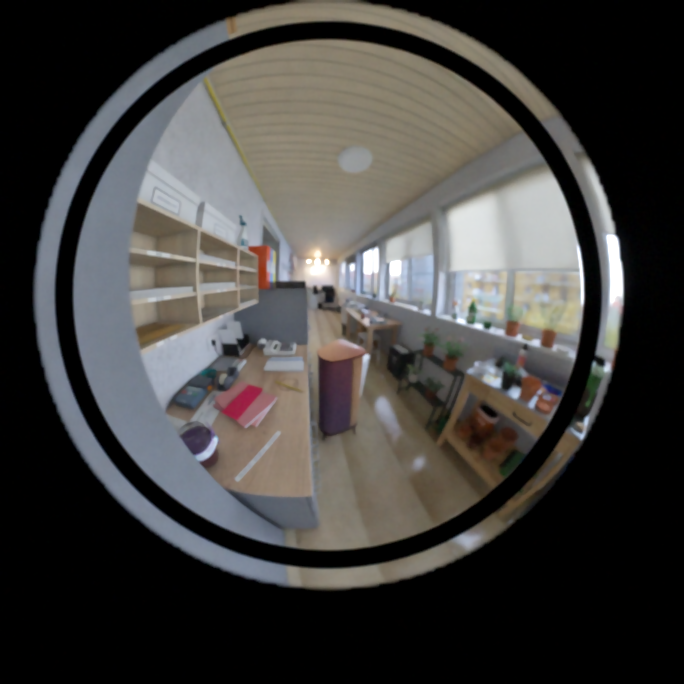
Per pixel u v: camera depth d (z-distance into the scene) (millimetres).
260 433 357
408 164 1041
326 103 532
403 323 2105
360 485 547
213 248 640
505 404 381
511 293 734
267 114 572
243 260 989
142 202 156
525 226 517
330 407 856
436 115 466
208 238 478
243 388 548
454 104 326
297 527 240
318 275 7384
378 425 1075
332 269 7454
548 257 381
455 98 281
